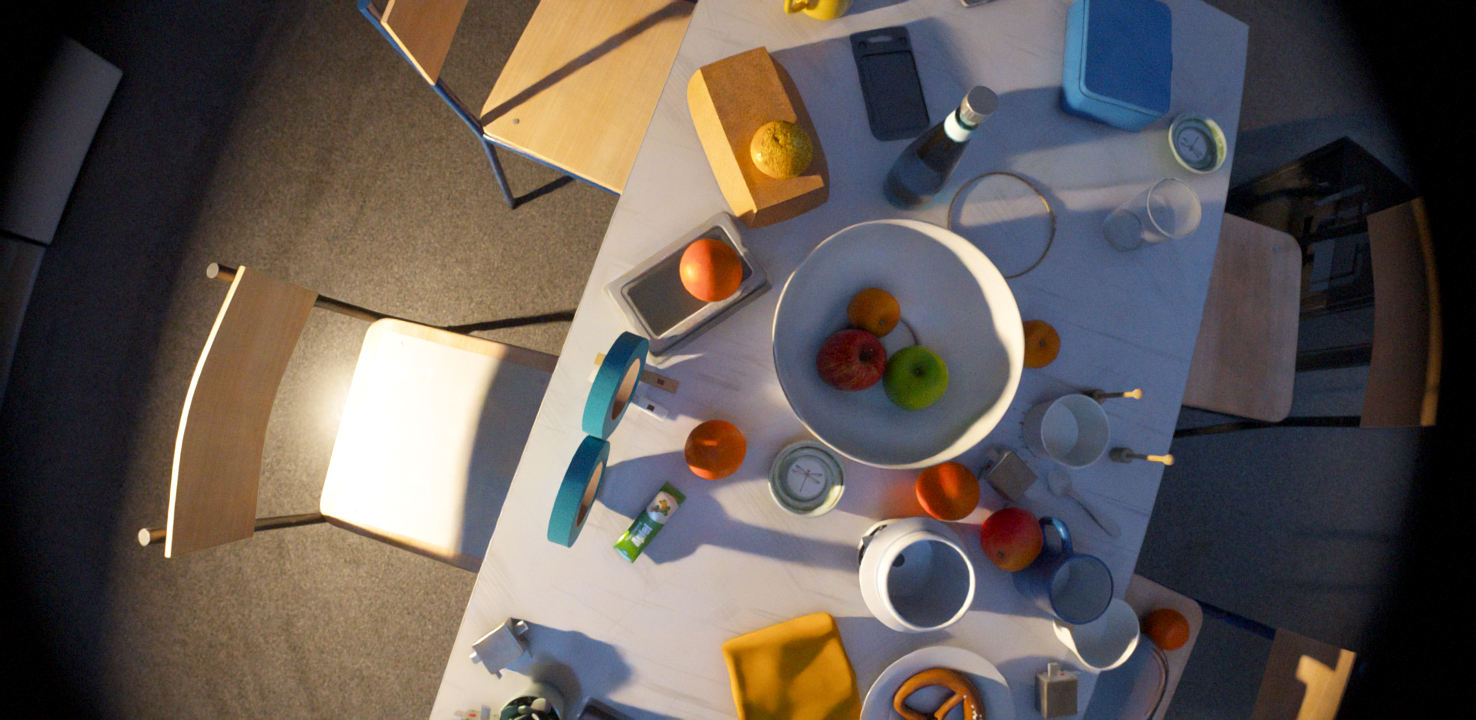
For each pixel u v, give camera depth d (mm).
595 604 774
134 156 1581
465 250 1563
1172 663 1047
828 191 814
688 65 834
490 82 1601
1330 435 1540
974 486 726
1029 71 838
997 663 771
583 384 797
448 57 1607
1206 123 819
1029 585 729
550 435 792
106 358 1532
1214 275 1108
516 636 751
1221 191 827
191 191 1573
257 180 1576
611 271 810
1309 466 1532
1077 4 810
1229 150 833
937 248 747
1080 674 750
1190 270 817
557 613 773
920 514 787
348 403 1076
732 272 710
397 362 1082
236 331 789
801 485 780
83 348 1534
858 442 737
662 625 773
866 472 791
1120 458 770
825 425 737
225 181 1575
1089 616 689
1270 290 1107
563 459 789
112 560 1486
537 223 1570
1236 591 1503
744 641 756
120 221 1565
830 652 758
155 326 1541
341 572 1493
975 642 774
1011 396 705
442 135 1588
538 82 1128
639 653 770
